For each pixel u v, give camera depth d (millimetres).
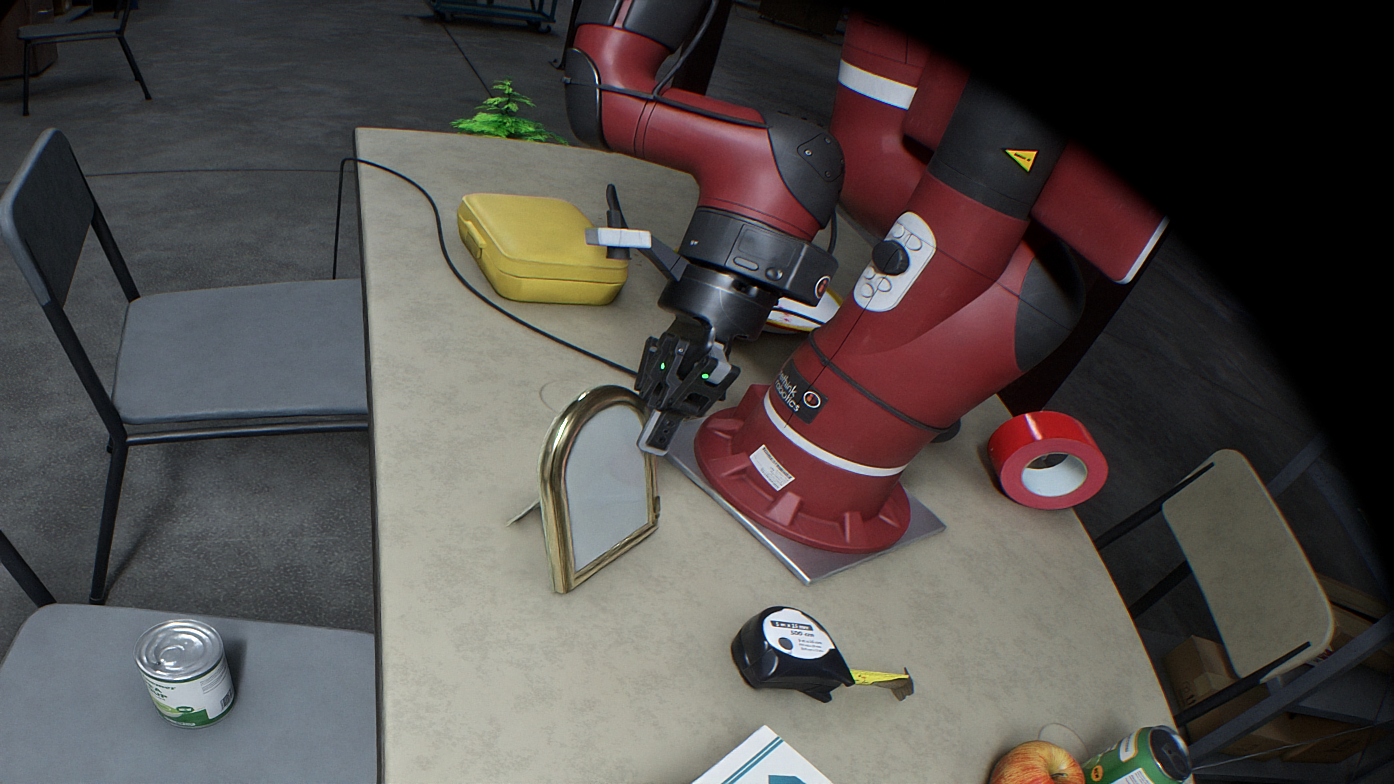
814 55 4762
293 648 973
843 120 477
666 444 616
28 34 2299
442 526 712
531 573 694
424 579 688
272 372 1180
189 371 1189
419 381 793
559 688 650
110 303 1959
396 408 774
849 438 617
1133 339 2435
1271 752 1341
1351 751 1318
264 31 3448
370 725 929
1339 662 878
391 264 892
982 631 695
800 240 468
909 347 517
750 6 6610
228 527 1632
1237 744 1340
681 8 378
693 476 743
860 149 486
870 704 655
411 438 756
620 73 437
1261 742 1309
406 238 924
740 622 683
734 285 515
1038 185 336
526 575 693
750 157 444
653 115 452
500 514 720
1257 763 1390
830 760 632
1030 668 680
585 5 402
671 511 731
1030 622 704
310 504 1660
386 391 784
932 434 587
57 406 1779
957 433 766
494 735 633
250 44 3266
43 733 940
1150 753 520
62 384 1813
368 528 1638
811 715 648
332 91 2809
